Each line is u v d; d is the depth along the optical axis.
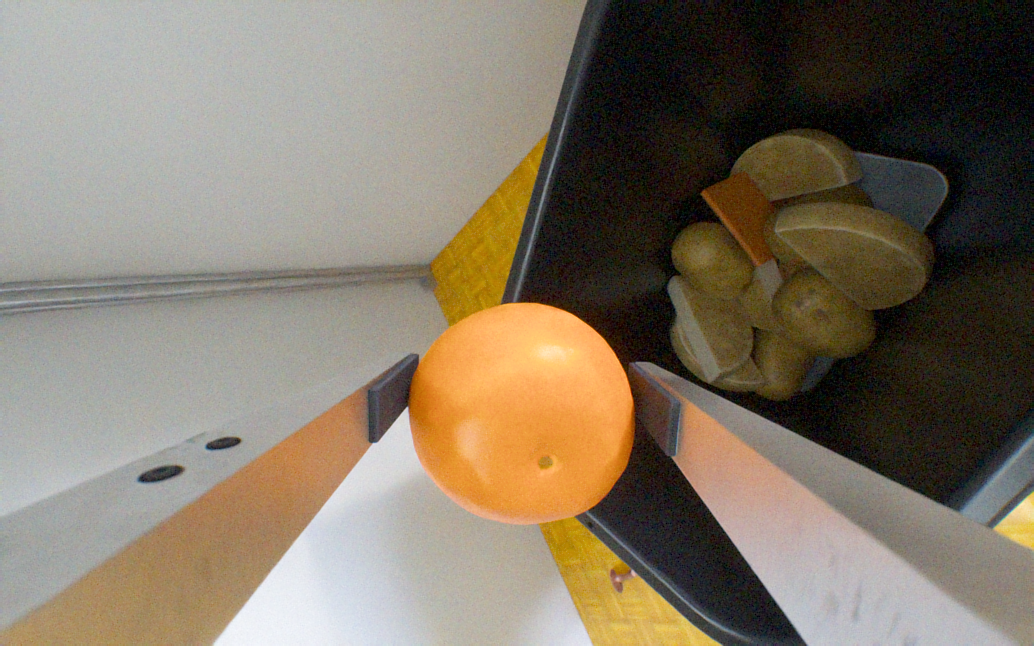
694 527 0.280
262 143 0.470
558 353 0.085
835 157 0.374
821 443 0.357
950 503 0.156
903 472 0.198
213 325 0.630
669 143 0.344
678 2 0.243
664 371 0.100
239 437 0.051
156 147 0.417
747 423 0.064
